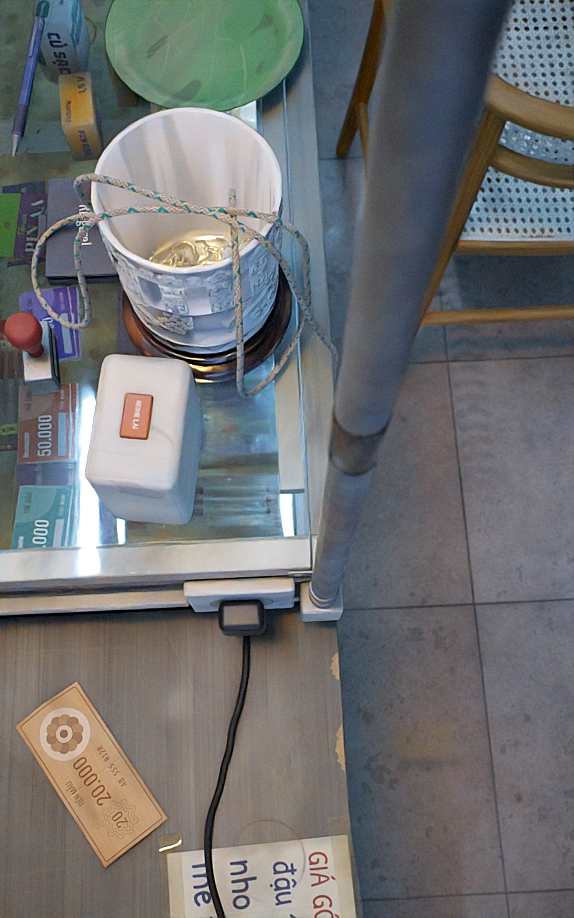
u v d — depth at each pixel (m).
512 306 1.747
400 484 1.641
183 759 0.779
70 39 1.035
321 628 0.811
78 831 0.762
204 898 0.745
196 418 0.647
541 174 1.159
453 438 1.667
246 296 0.607
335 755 0.779
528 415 1.680
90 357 1.248
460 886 1.441
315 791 0.770
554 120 1.015
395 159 0.179
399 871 1.448
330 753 0.779
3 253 1.030
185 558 0.677
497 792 1.483
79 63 1.071
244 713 0.790
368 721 1.518
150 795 0.768
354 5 1.967
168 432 0.584
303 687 0.796
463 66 0.152
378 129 0.177
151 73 0.795
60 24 1.014
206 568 0.675
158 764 0.778
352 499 0.410
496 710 1.522
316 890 0.747
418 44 0.149
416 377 1.704
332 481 0.395
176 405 0.591
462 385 1.698
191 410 0.618
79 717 0.785
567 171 1.157
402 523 1.619
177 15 0.814
